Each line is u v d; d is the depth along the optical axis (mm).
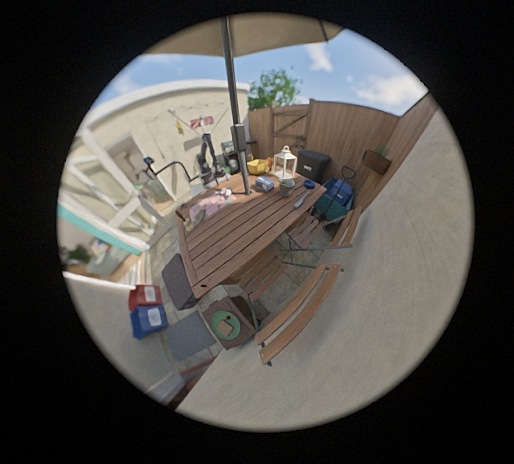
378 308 81
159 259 953
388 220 220
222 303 490
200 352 320
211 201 628
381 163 347
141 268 770
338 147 980
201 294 274
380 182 420
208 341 425
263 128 1738
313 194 651
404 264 80
